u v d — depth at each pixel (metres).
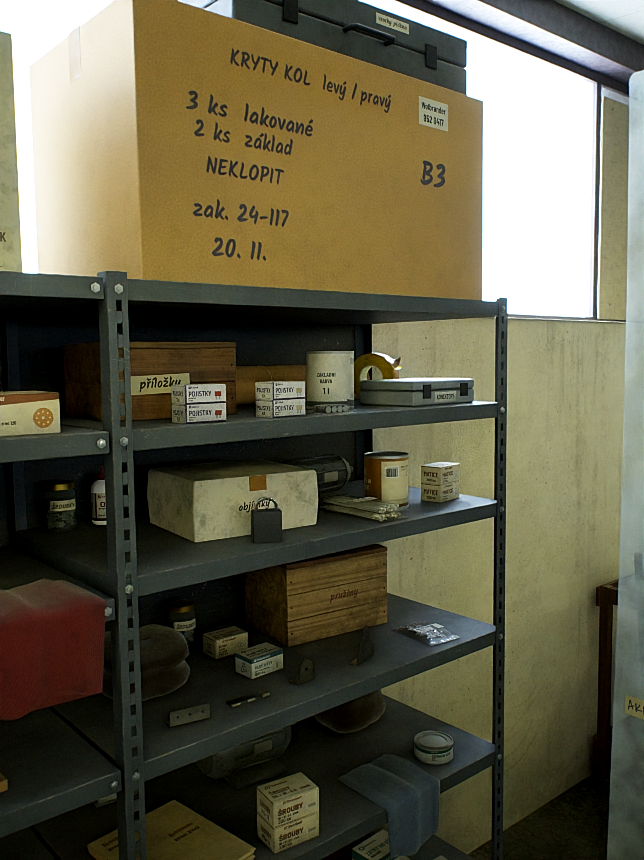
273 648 1.774
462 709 2.812
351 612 2.002
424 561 2.631
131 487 1.316
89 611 1.276
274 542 1.572
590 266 3.602
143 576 1.345
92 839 1.676
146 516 1.850
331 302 1.580
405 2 2.722
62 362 1.759
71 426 1.398
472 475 2.768
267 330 2.119
